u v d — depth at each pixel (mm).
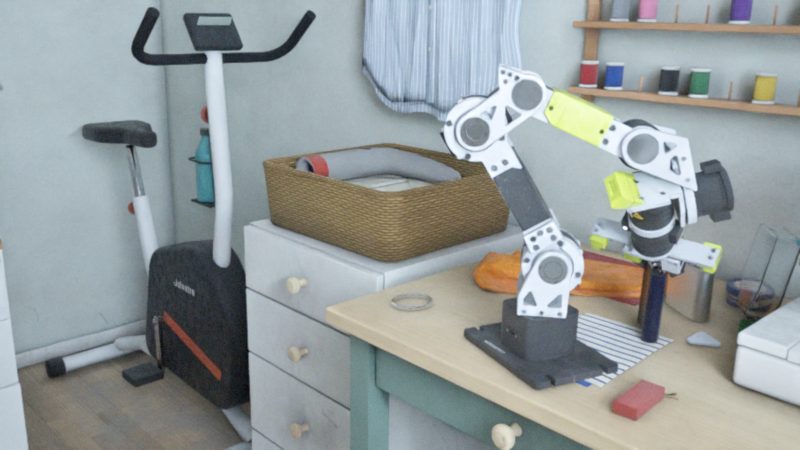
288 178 1528
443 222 1446
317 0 2036
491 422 1009
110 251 2725
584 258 1434
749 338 918
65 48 2478
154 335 2307
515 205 945
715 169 920
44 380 2497
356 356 1183
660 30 1357
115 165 2673
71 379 2507
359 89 1974
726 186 909
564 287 956
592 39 1443
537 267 954
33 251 2540
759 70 1247
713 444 816
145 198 2333
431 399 1089
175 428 2226
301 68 2138
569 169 1547
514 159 934
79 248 2645
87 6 2499
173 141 2765
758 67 1247
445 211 1441
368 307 1176
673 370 985
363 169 1649
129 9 2595
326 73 2061
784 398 900
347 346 1426
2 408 1385
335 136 2079
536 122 1587
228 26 1895
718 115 1308
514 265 1280
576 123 907
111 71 2596
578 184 1537
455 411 1057
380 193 1337
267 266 1582
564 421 869
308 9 2071
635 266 1393
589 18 1440
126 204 2730
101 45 2555
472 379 966
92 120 2586
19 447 1424
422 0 1676
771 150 1254
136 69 2654
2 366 1373
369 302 1196
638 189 926
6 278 2498
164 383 2493
